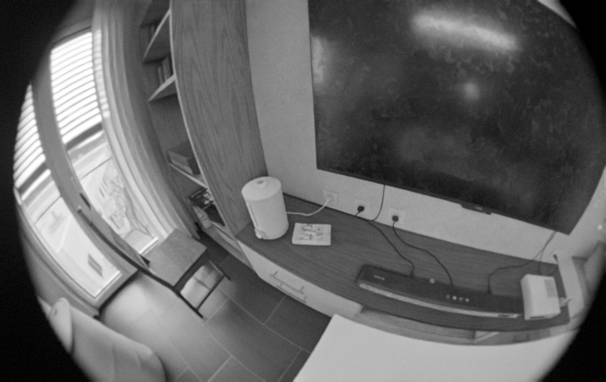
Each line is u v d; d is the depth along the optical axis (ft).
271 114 2.766
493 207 1.418
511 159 1.088
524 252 1.399
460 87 1.134
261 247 2.450
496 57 0.747
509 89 0.815
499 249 1.722
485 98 1.029
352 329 1.020
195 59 1.522
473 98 1.107
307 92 2.252
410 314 1.438
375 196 2.583
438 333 1.489
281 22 1.792
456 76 1.103
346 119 1.948
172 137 3.356
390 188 2.381
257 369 1.797
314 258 2.275
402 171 1.916
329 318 2.776
